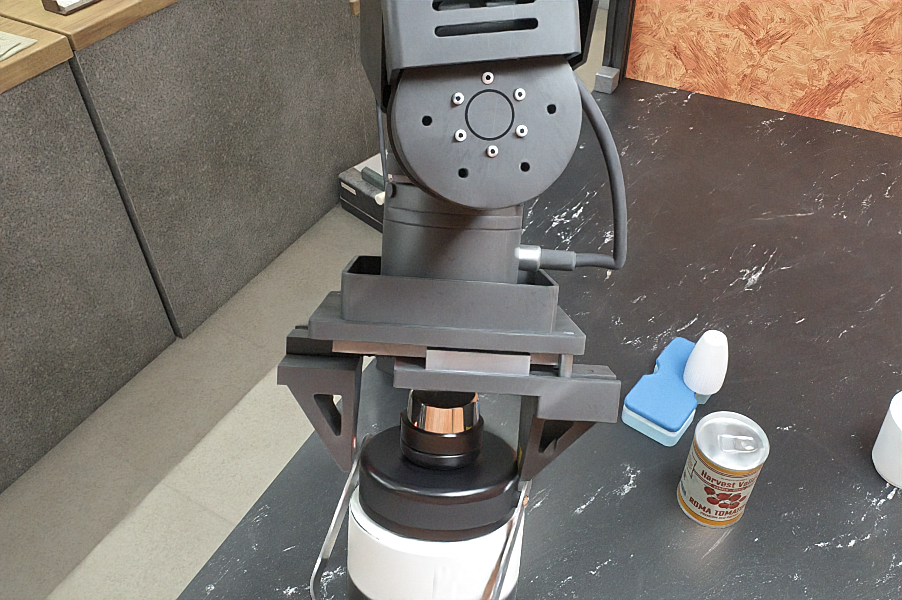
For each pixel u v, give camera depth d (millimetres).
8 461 1822
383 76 266
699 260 1161
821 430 930
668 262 1159
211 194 2090
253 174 2211
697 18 1434
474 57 223
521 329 298
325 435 326
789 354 1020
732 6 1391
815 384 982
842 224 1214
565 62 233
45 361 1818
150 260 1996
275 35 2100
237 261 2278
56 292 1781
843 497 864
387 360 996
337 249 2462
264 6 2028
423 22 219
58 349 1840
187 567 1687
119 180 1827
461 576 323
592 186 1305
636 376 999
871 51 1327
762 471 891
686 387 938
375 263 353
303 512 867
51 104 1614
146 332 2075
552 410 300
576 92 235
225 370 2100
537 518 854
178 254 2057
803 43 1372
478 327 297
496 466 341
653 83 1555
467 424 333
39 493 1833
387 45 235
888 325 1053
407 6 218
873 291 1102
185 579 1667
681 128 1430
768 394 972
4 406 1761
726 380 990
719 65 1469
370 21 261
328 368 320
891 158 1342
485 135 235
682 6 1434
